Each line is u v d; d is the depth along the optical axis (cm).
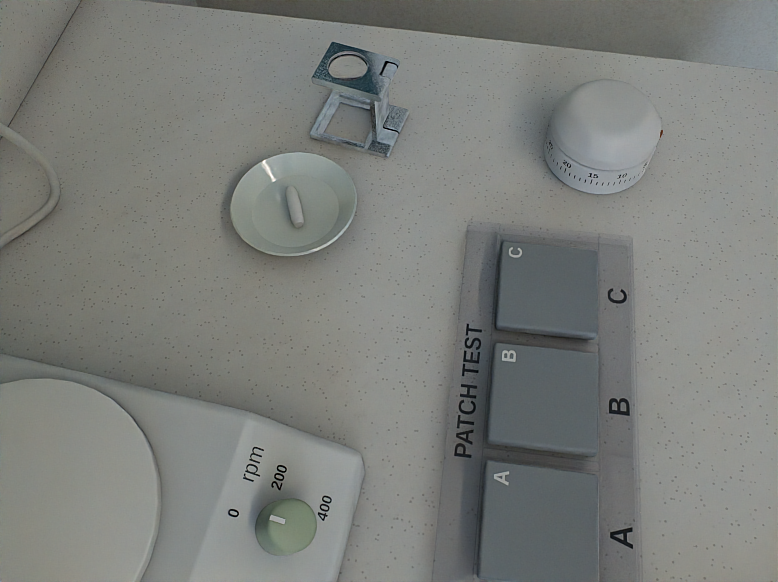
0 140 49.0
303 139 48.2
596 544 33.7
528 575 33.1
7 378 34.3
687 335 40.3
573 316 39.5
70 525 30.1
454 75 50.6
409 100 49.6
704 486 36.3
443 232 44.2
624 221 44.2
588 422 36.6
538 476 35.3
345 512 33.3
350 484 33.8
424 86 50.1
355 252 43.7
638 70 50.2
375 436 38.1
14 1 48.1
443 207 45.1
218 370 40.2
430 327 41.1
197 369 40.3
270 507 30.5
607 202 44.9
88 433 32.0
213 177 46.8
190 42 53.0
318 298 42.2
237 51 52.4
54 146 48.6
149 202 46.0
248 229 43.6
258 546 31.2
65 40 53.5
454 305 41.7
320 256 43.6
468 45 51.9
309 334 41.1
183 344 41.1
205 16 54.3
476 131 48.0
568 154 43.3
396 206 45.3
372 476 37.1
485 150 47.2
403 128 48.3
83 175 47.3
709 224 43.9
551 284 40.5
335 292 42.4
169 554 30.2
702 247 43.1
